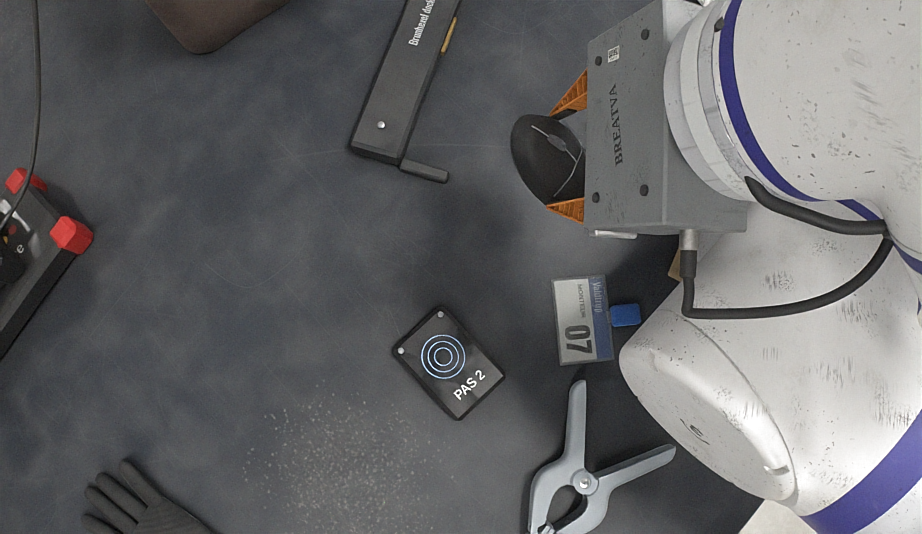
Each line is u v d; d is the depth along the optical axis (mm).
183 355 589
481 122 652
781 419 306
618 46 316
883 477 285
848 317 316
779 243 351
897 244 189
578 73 669
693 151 242
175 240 612
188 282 604
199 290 603
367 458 577
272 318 601
